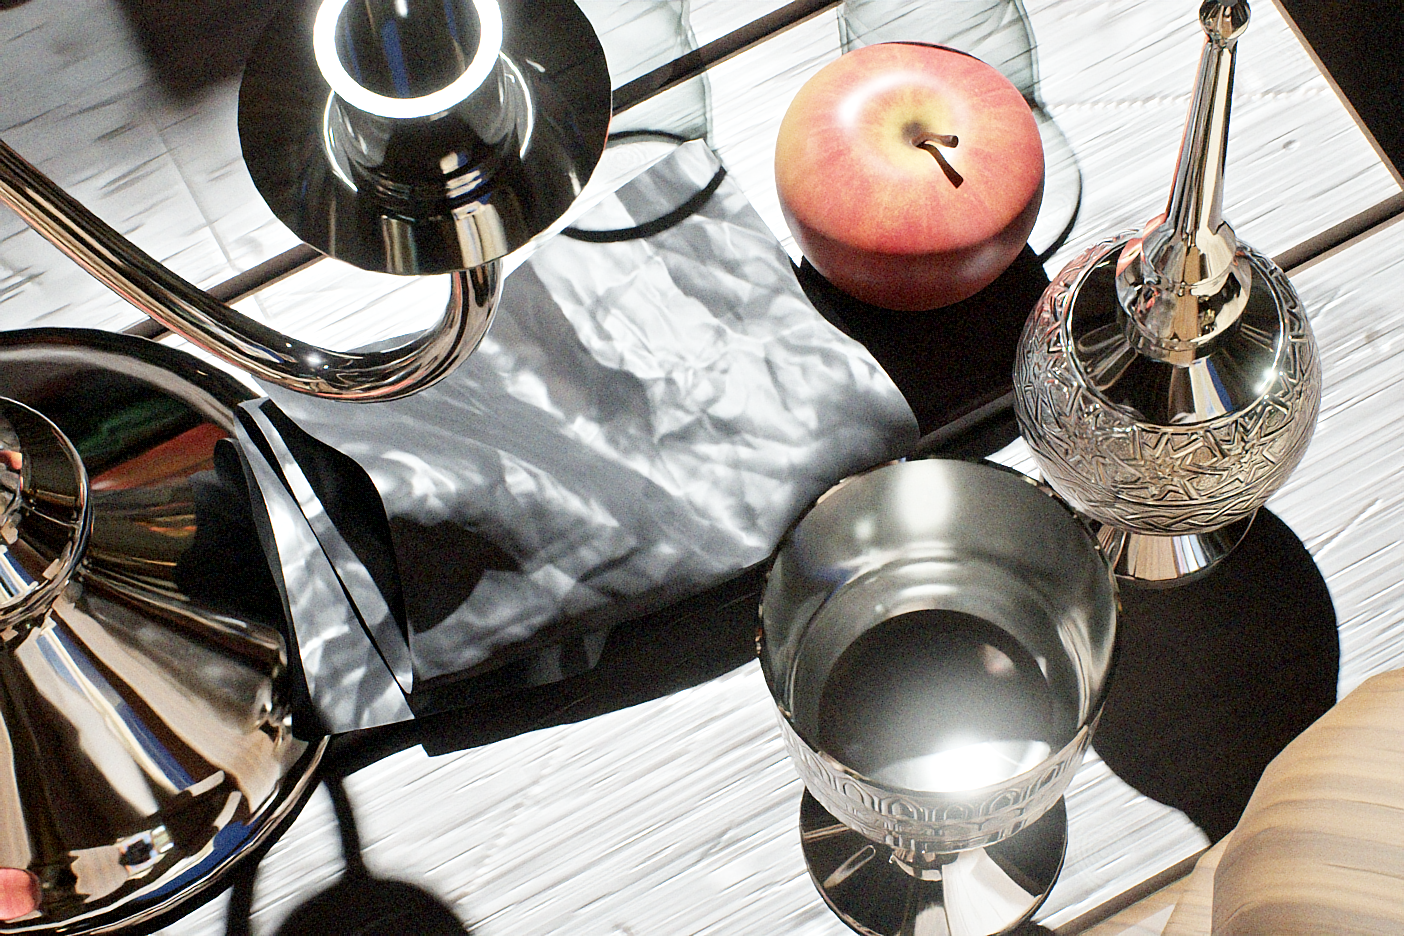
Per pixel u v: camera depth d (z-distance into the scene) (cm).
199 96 100.5
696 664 93.8
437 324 69.0
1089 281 87.2
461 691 93.1
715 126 99.5
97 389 94.7
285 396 93.2
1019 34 100.2
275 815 92.1
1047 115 99.3
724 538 92.9
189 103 100.5
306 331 97.7
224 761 91.5
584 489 91.8
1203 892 66.9
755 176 98.9
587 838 92.1
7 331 97.5
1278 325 86.6
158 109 100.4
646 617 94.3
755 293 95.0
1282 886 57.7
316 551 93.3
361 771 93.0
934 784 84.7
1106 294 86.7
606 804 92.4
